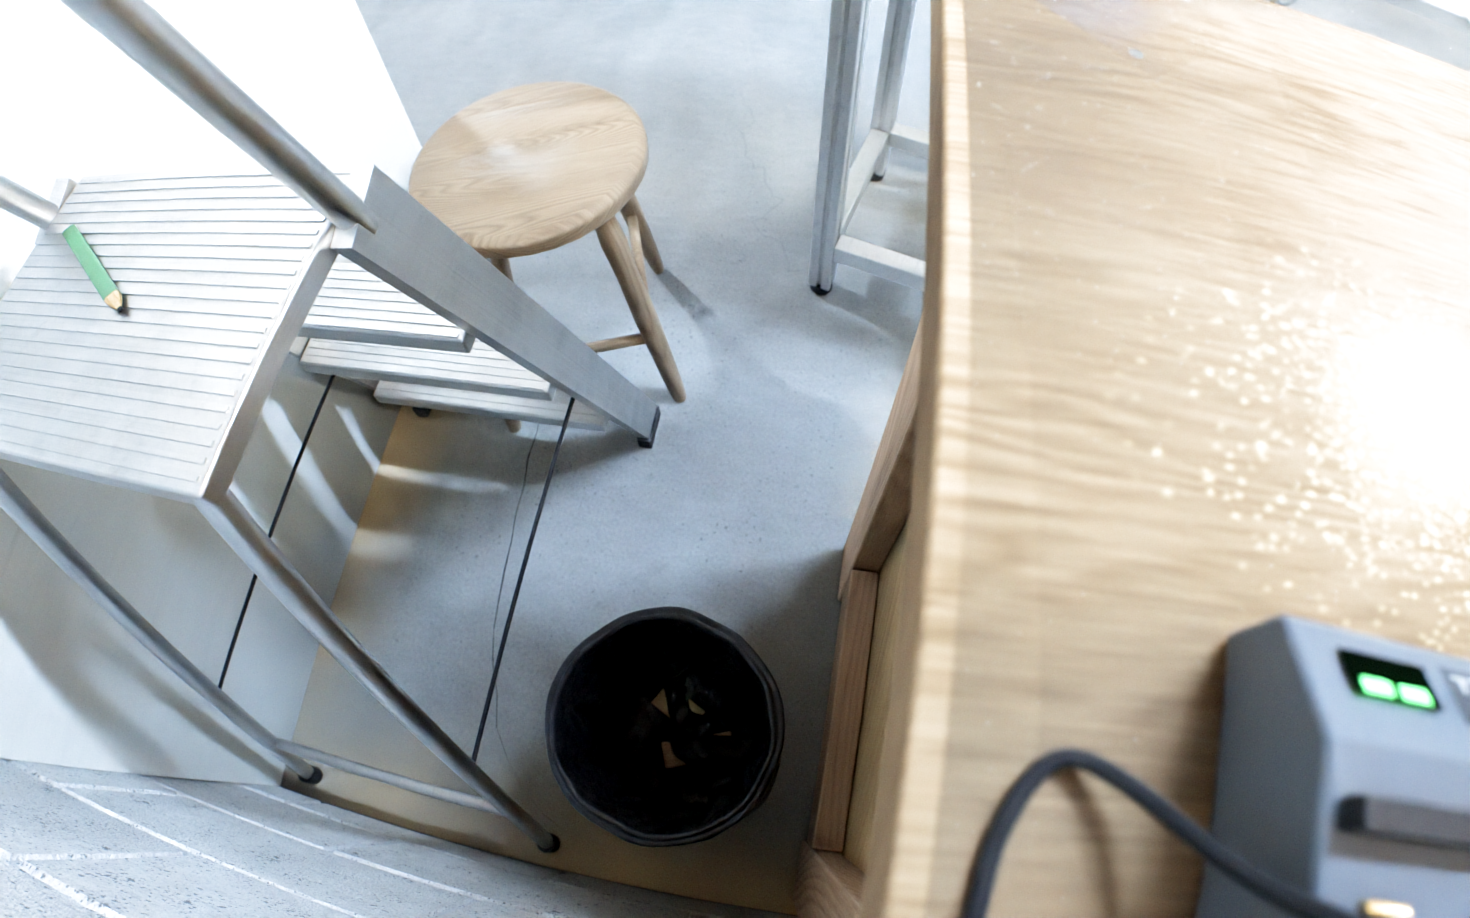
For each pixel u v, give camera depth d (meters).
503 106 0.931
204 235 0.430
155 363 0.387
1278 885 0.123
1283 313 0.234
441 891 0.665
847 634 0.911
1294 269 0.243
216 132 0.718
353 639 0.505
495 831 0.987
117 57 0.556
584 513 1.182
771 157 1.491
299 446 0.997
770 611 1.110
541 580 1.139
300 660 1.052
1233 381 0.223
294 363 0.956
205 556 0.826
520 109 0.926
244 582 0.907
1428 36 1.803
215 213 0.439
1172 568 0.198
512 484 1.206
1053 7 0.311
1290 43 0.307
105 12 0.217
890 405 1.243
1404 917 0.113
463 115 0.927
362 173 0.432
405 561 1.157
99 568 0.656
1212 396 0.221
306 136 0.877
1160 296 0.238
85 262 0.419
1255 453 0.212
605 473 1.209
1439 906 0.113
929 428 0.227
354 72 0.940
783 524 1.164
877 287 1.344
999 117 0.272
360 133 0.994
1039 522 0.206
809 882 0.751
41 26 0.464
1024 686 0.187
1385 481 0.205
